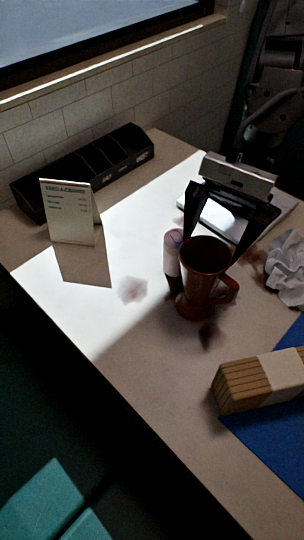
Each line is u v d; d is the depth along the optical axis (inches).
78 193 23.98
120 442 28.72
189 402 19.14
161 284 24.47
